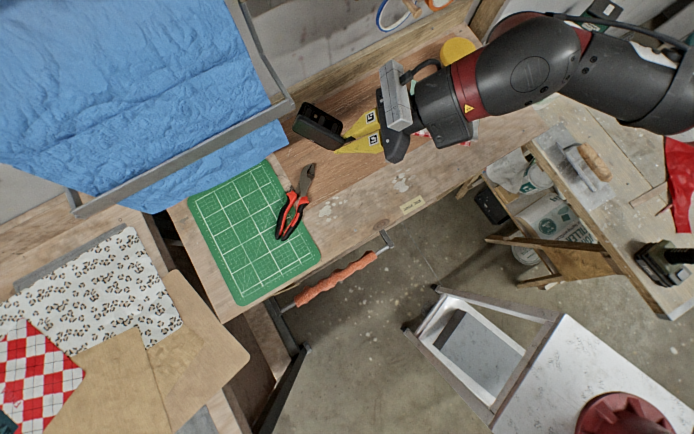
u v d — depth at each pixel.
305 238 0.651
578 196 0.840
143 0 0.220
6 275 0.638
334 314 1.475
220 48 0.267
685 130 0.402
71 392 0.582
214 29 0.251
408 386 1.407
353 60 0.669
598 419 0.564
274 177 0.680
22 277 0.636
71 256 0.645
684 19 1.669
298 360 1.236
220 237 0.651
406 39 0.705
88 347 0.602
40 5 0.204
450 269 1.521
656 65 0.376
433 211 1.585
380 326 1.463
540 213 1.262
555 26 0.295
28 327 0.611
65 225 0.638
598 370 0.591
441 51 0.694
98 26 0.218
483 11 0.772
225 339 0.614
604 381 0.587
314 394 1.400
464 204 1.593
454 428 1.370
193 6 0.234
